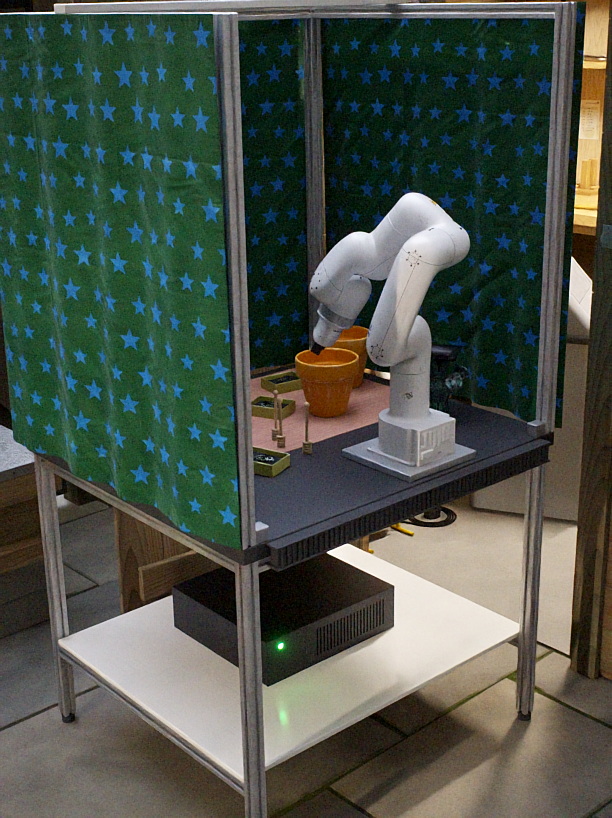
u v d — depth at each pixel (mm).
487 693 2892
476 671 2986
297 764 2639
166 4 2209
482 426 2593
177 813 2489
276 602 2654
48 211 2236
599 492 2784
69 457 2389
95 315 2210
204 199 1857
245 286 1903
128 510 2334
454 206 2662
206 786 2572
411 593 2905
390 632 2730
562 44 2284
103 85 1994
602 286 2645
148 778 2603
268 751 2309
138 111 1953
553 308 2451
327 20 2832
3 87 2259
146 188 1983
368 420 2639
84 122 2083
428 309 2770
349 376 2620
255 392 2840
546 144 2419
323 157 3044
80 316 2233
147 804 2519
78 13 2055
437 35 2575
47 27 2080
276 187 2909
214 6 2278
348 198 2906
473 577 3465
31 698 2909
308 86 2863
